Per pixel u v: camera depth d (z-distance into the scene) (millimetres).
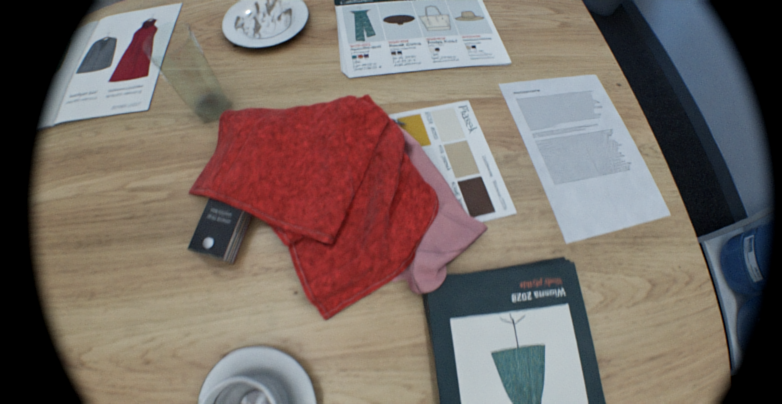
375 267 410
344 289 410
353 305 410
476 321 398
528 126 528
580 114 547
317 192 439
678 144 1481
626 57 1675
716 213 1356
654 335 418
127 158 461
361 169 456
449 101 536
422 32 586
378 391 376
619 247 463
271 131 444
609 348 409
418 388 380
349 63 547
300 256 415
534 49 597
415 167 455
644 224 480
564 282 423
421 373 386
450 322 396
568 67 587
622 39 1730
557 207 479
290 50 555
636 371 400
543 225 467
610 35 1732
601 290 438
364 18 590
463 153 500
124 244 414
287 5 580
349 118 454
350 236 429
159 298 394
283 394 361
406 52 565
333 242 426
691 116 1539
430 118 519
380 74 547
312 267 408
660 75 1652
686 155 1461
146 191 444
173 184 451
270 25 566
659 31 1642
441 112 525
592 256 455
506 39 601
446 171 486
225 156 432
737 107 1260
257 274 415
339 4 601
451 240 432
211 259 417
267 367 363
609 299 434
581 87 571
